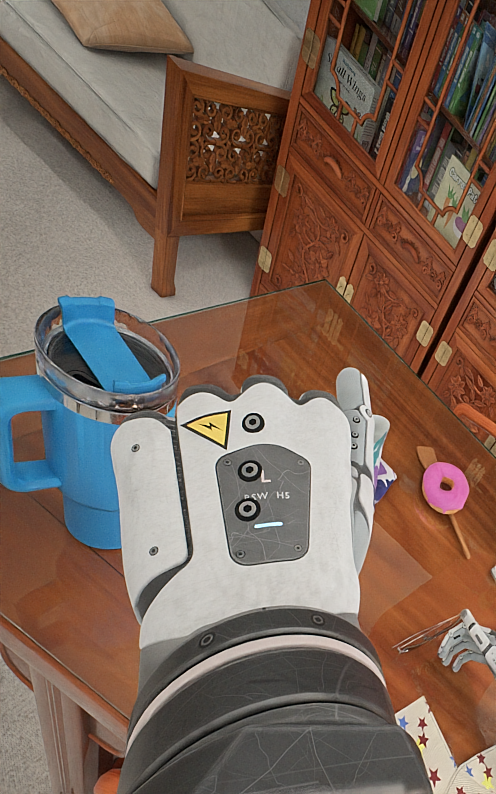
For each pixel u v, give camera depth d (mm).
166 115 1439
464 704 705
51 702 564
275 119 1785
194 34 1803
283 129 1848
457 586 828
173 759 78
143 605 121
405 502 855
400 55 1520
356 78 1603
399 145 1618
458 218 1721
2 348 1322
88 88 1494
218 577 124
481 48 1458
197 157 1592
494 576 887
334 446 165
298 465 153
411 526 832
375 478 761
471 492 1007
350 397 213
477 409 2001
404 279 1836
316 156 1729
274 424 156
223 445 145
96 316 398
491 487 1069
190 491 134
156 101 1656
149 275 1806
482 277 1741
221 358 752
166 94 1409
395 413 979
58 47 1479
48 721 614
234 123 1638
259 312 869
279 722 83
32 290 1469
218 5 1741
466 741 673
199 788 69
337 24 1513
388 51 1677
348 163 1708
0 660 993
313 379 869
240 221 1912
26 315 1416
